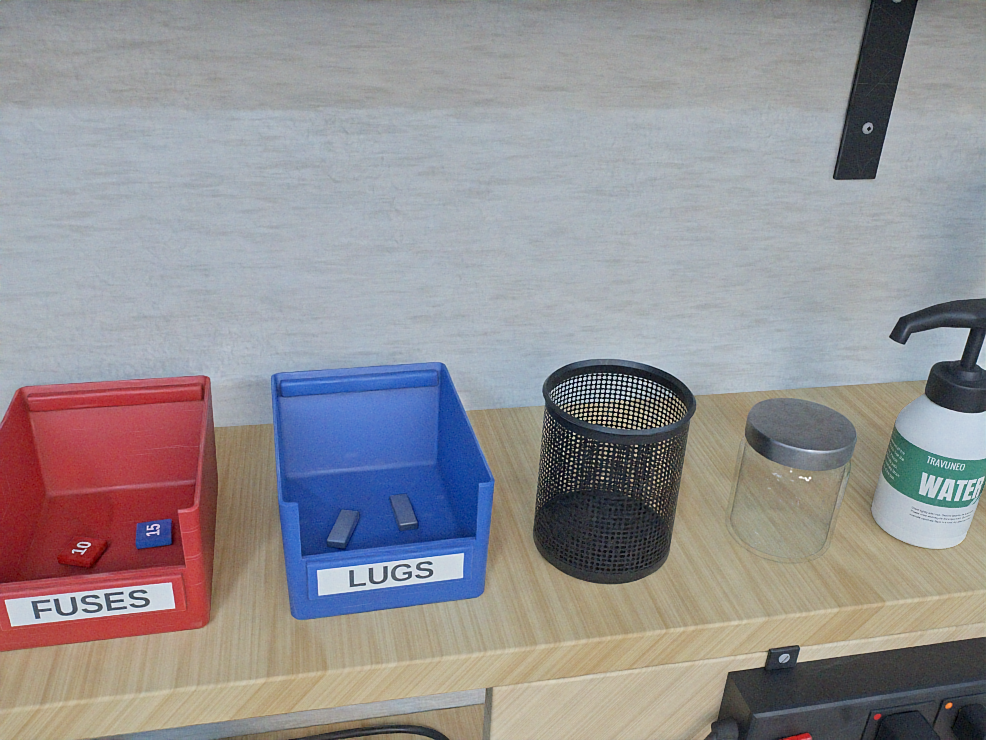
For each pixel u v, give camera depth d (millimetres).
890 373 734
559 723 487
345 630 461
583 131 588
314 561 447
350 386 550
